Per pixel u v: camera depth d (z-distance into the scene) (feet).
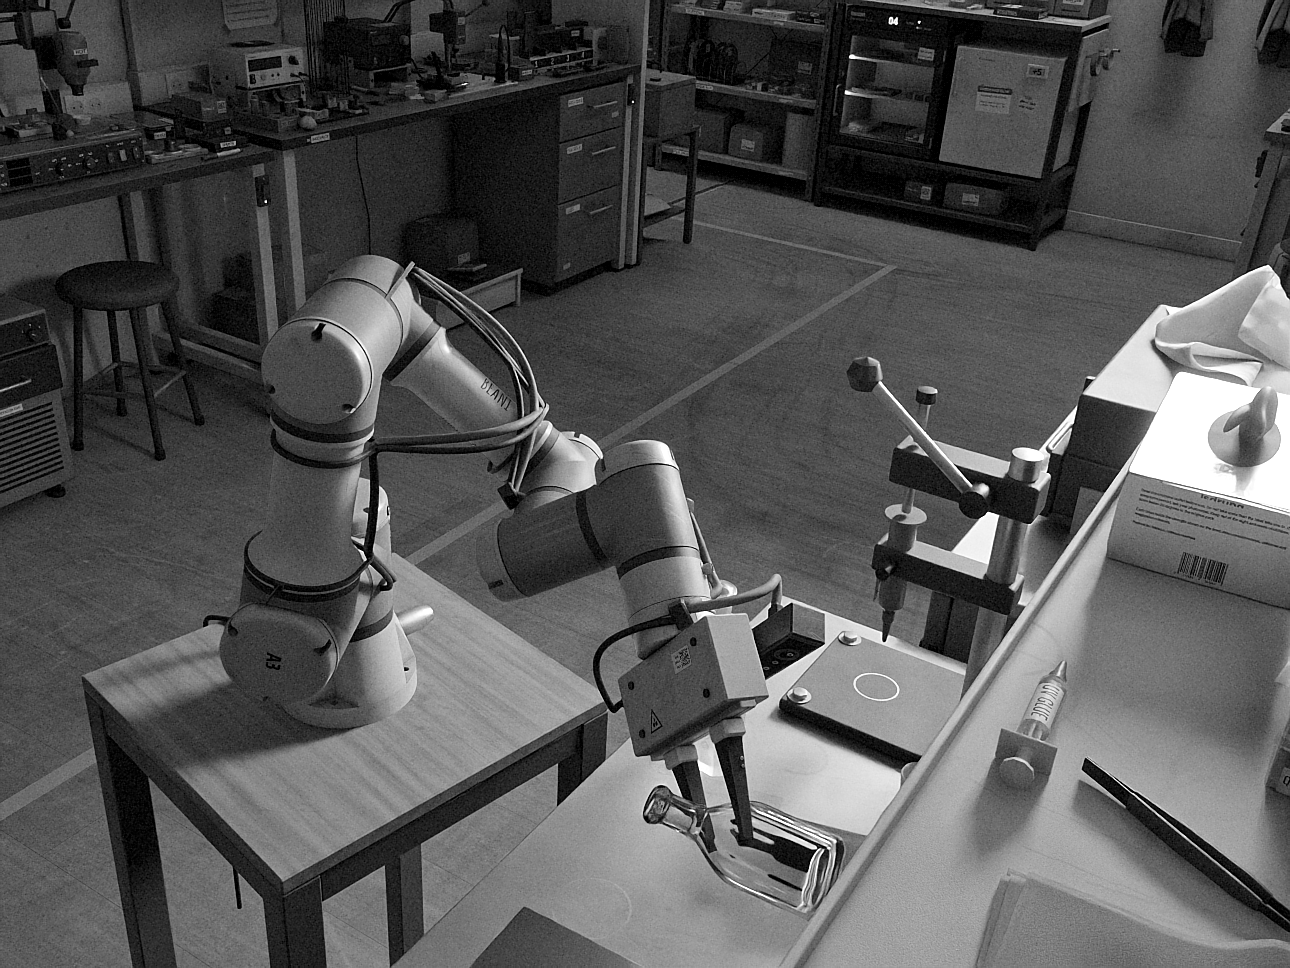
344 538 3.211
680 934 3.196
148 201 12.494
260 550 3.194
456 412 3.308
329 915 6.815
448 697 3.935
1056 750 2.129
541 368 13.669
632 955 3.129
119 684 3.908
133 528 10.246
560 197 15.053
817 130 19.858
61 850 7.135
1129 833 2.042
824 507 11.213
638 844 3.465
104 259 12.264
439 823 3.617
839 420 12.892
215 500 10.722
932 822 2.036
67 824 7.313
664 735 2.903
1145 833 2.044
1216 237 18.659
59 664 8.623
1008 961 1.762
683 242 18.060
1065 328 15.710
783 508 11.154
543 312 15.208
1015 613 4.318
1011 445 12.584
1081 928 1.824
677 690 2.859
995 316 15.970
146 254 12.399
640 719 2.994
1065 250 18.717
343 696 3.772
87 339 12.361
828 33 19.196
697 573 2.963
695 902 3.292
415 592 4.449
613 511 3.016
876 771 3.790
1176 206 18.792
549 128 14.716
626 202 16.359
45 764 7.746
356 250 15.141
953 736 2.209
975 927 1.847
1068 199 19.430
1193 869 1.979
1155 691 2.388
